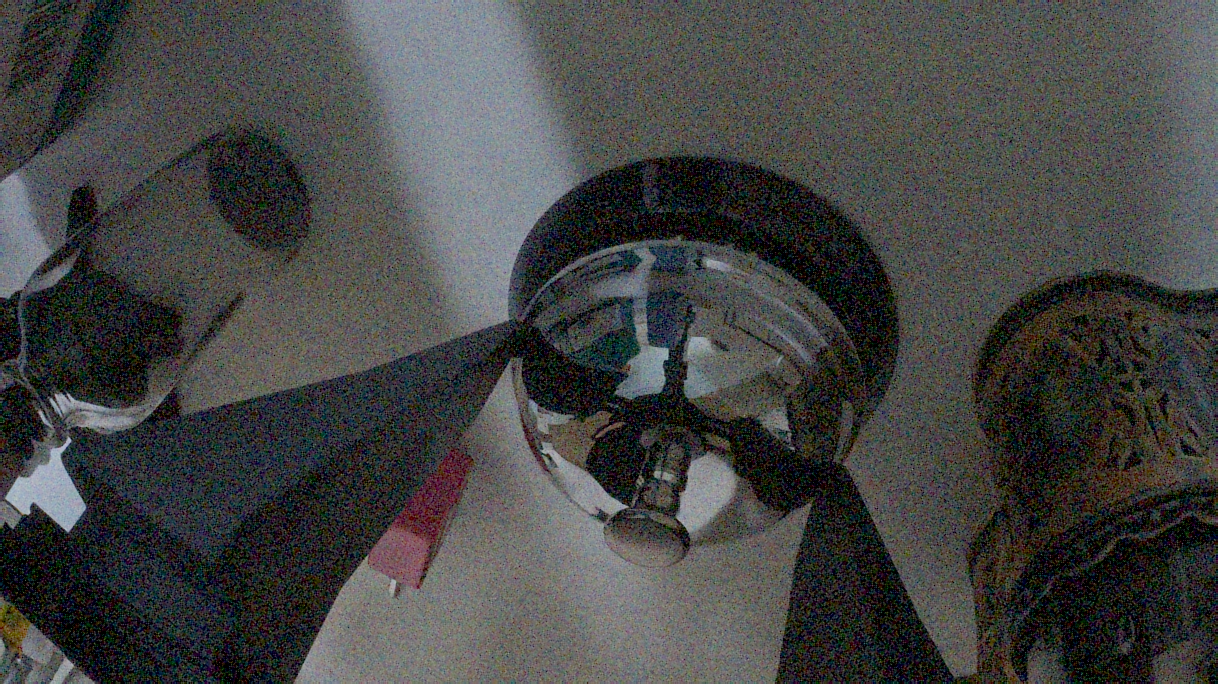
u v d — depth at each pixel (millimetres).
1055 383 116
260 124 154
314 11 134
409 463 116
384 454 104
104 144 169
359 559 117
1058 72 107
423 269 170
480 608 260
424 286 173
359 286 178
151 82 153
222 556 70
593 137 140
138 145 166
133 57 149
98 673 78
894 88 119
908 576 196
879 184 131
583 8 124
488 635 273
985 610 160
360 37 136
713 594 220
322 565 102
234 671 84
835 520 124
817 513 136
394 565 194
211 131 158
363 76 142
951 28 109
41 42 109
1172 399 97
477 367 122
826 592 117
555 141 142
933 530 182
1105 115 108
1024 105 113
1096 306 121
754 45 121
